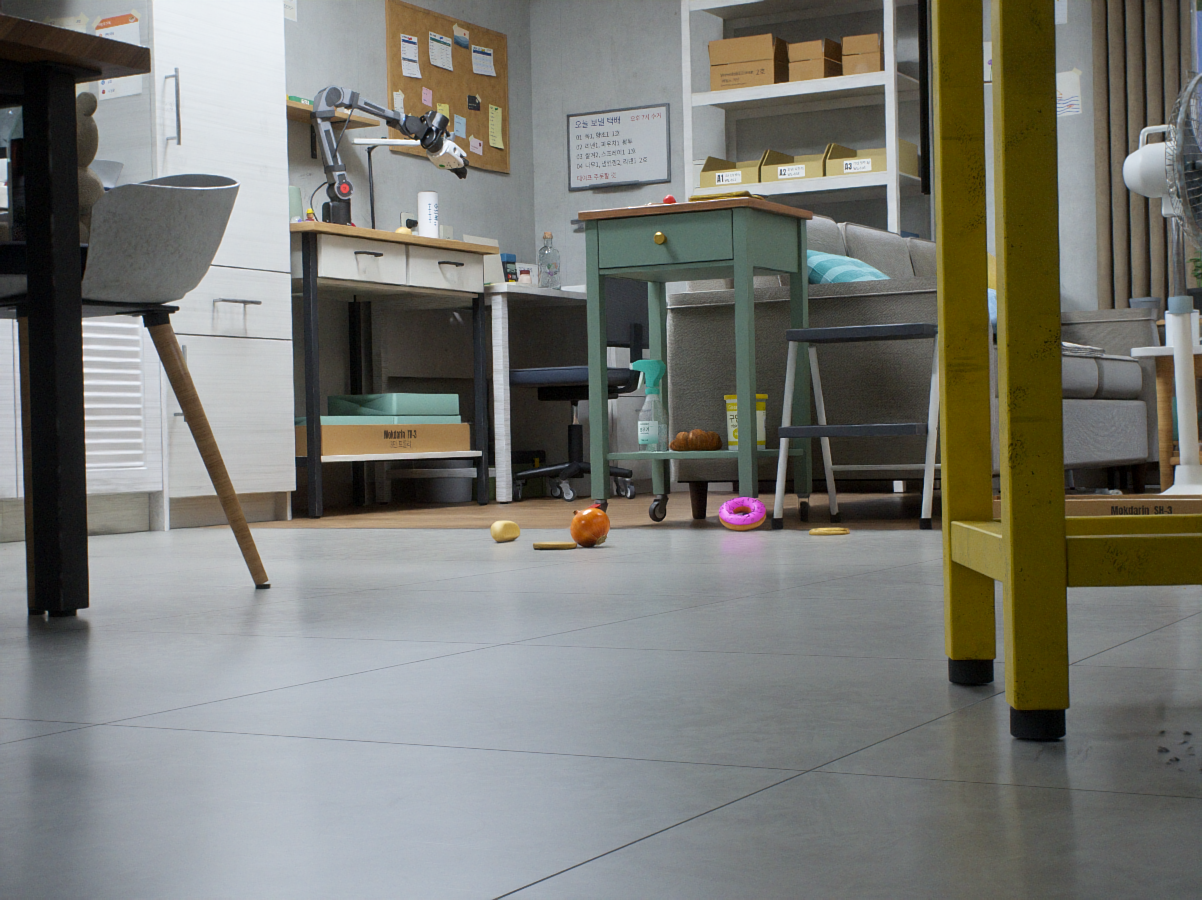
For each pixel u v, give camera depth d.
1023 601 1.346
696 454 4.542
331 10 6.685
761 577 2.939
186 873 0.997
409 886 0.955
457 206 7.348
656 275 4.711
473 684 1.734
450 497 6.772
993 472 4.747
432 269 6.158
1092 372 5.553
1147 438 6.107
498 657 1.944
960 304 1.643
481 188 7.497
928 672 1.746
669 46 7.538
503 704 1.599
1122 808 1.110
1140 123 6.601
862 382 4.736
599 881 0.955
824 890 0.926
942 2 1.642
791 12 7.261
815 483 7.263
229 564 3.572
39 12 5.287
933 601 2.464
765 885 0.939
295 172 6.495
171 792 1.231
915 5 7.059
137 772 1.310
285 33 6.463
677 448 4.745
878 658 1.861
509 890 0.941
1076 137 6.787
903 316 4.684
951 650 1.646
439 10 7.266
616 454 4.643
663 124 7.543
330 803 1.179
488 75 7.535
